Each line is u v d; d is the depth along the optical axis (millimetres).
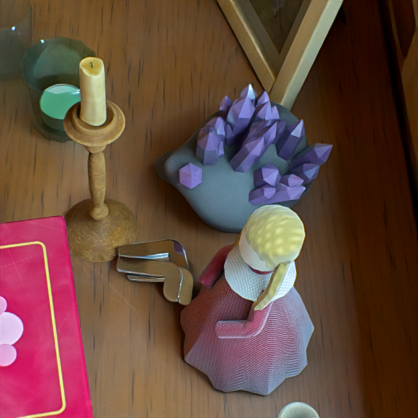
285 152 755
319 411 690
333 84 859
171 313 725
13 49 857
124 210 765
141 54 864
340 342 721
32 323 640
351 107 846
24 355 627
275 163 755
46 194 775
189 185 719
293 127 741
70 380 620
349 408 693
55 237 677
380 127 836
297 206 785
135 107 830
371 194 797
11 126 810
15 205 768
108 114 647
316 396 696
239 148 736
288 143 748
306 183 747
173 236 762
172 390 691
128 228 755
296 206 785
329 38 890
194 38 879
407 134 841
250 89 752
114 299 728
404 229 780
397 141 829
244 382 684
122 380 693
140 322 719
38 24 875
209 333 669
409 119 763
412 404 697
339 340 722
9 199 771
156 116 826
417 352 720
